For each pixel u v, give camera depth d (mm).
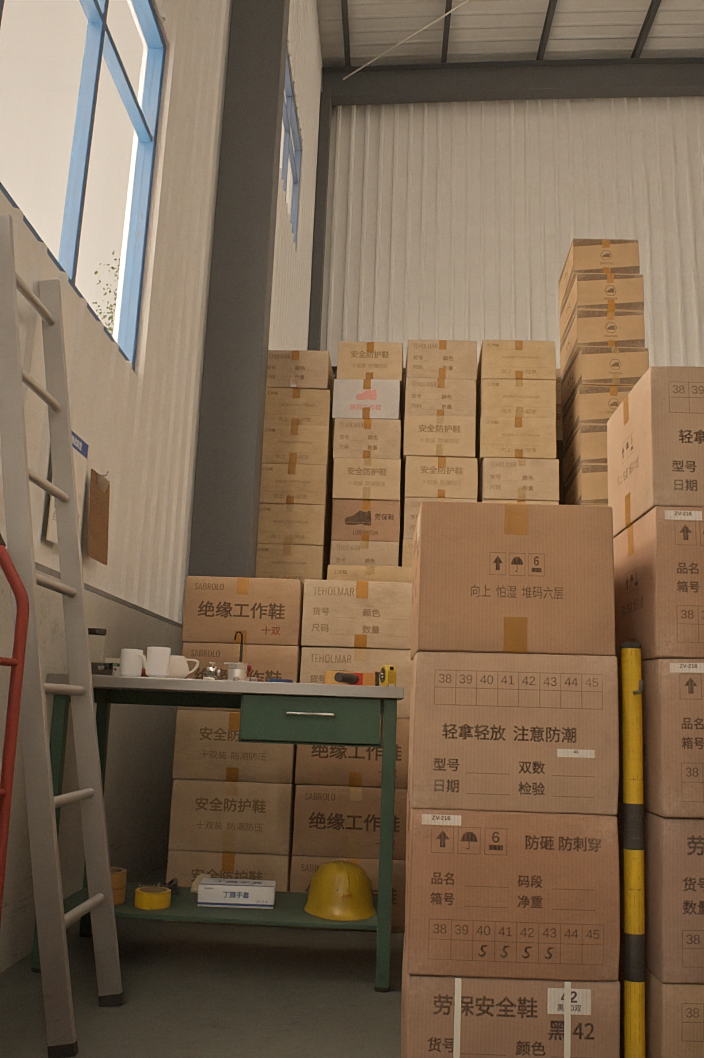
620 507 2146
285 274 9050
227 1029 2247
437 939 1728
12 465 2275
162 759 4541
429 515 1888
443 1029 1700
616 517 2182
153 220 4137
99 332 3400
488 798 1778
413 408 5778
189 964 2807
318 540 5607
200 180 5061
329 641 3528
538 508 1886
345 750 3446
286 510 5650
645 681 1895
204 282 5300
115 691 3235
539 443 5652
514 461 5647
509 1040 1692
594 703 1804
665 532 1857
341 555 5581
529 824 1763
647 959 1798
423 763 1795
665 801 1755
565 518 1880
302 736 2749
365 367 5820
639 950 1749
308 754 3449
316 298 11647
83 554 3337
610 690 1808
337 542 5598
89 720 2520
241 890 2838
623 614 2104
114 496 3683
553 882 1740
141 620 4090
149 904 2746
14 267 2397
